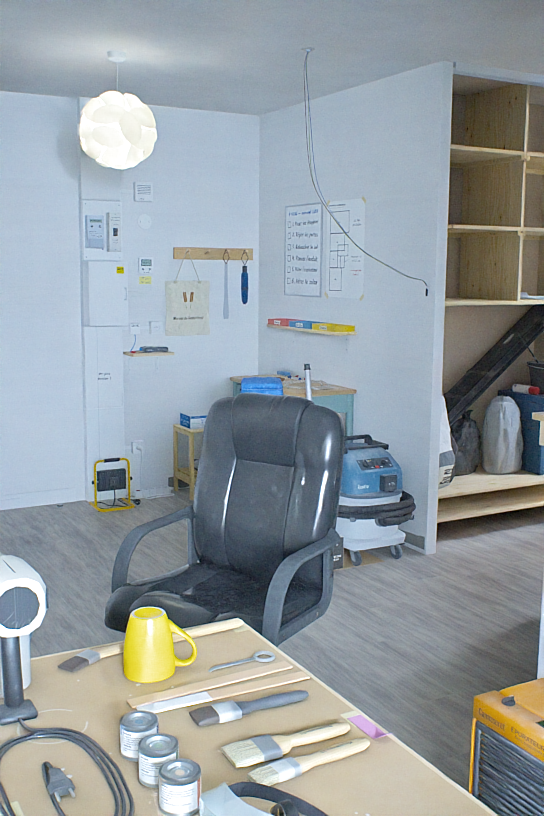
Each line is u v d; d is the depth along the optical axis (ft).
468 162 17.151
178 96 17.638
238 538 9.550
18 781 4.012
